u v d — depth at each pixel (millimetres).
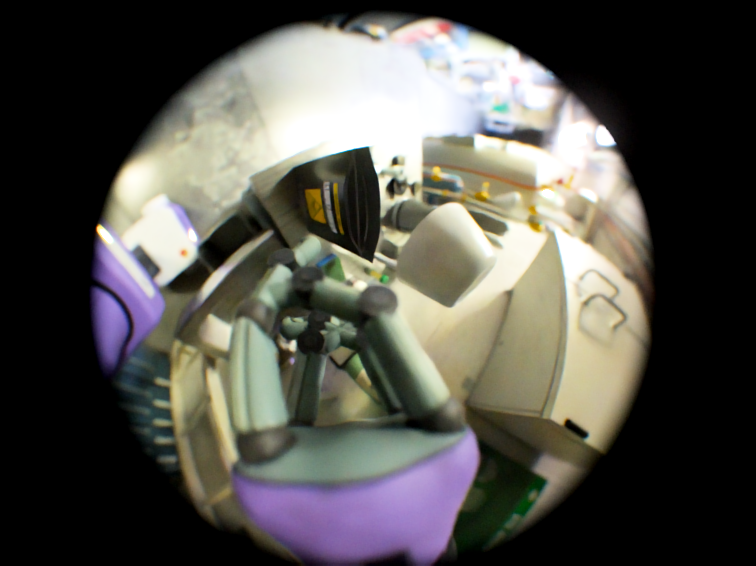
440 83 822
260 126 438
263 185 194
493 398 210
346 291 60
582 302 120
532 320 232
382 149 302
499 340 369
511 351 260
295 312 489
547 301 198
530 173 357
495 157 441
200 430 294
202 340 242
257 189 191
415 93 828
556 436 67
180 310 565
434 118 1240
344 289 64
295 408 56
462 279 187
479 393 279
